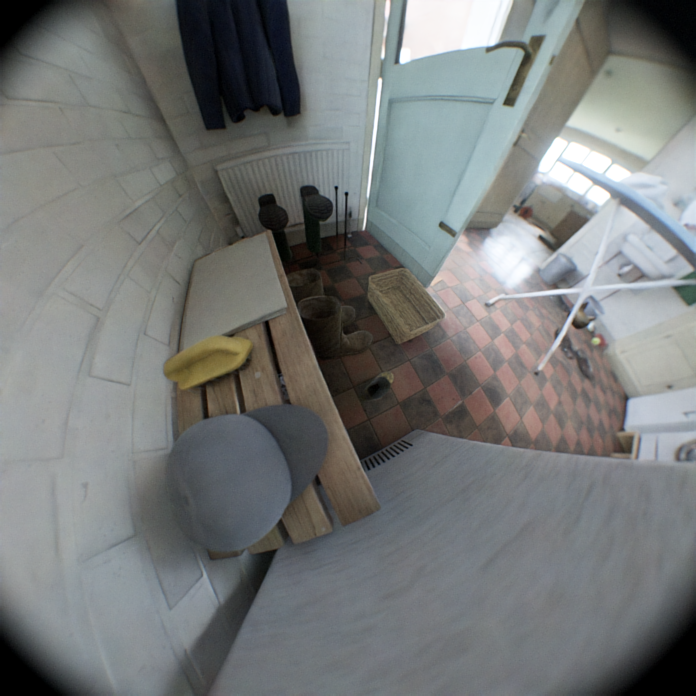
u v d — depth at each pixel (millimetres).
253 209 729
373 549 138
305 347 275
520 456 154
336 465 195
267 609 71
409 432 594
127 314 175
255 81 220
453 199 502
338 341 596
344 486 182
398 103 399
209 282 338
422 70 228
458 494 167
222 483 100
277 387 246
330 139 592
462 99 229
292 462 178
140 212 208
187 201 425
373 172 810
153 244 255
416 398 656
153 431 166
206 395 247
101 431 94
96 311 122
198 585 83
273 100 292
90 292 112
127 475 100
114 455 97
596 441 445
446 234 621
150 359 208
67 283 80
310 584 103
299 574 120
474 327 826
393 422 615
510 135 207
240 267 358
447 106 281
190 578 82
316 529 153
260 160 529
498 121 204
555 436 514
